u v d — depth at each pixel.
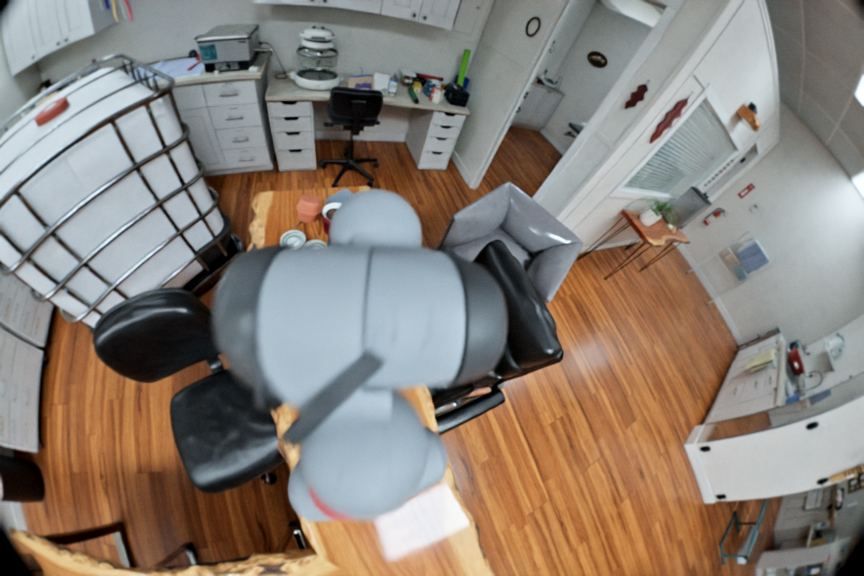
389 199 0.226
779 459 0.861
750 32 0.585
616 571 0.999
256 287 0.128
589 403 1.696
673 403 1.908
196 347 0.653
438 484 0.612
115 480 0.632
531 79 1.741
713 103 1.050
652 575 0.968
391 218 0.218
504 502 1.200
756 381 1.626
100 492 0.545
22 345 0.493
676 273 3.299
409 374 0.150
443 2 1.467
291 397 0.141
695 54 0.733
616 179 1.557
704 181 2.197
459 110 2.148
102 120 0.445
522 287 0.828
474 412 0.823
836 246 1.410
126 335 0.466
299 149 2.081
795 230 2.000
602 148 1.338
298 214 0.933
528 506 1.209
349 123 1.746
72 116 0.437
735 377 2.071
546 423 1.532
